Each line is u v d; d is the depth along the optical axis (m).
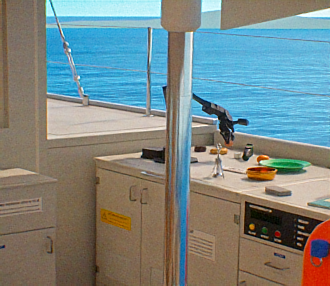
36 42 4.004
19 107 4.012
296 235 3.266
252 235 3.455
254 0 4.431
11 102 3.982
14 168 4.026
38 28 3.997
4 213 3.666
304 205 3.258
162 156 4.179
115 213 4.198
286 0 4.261
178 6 1.446
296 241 3.270
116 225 4.204
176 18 1.451
